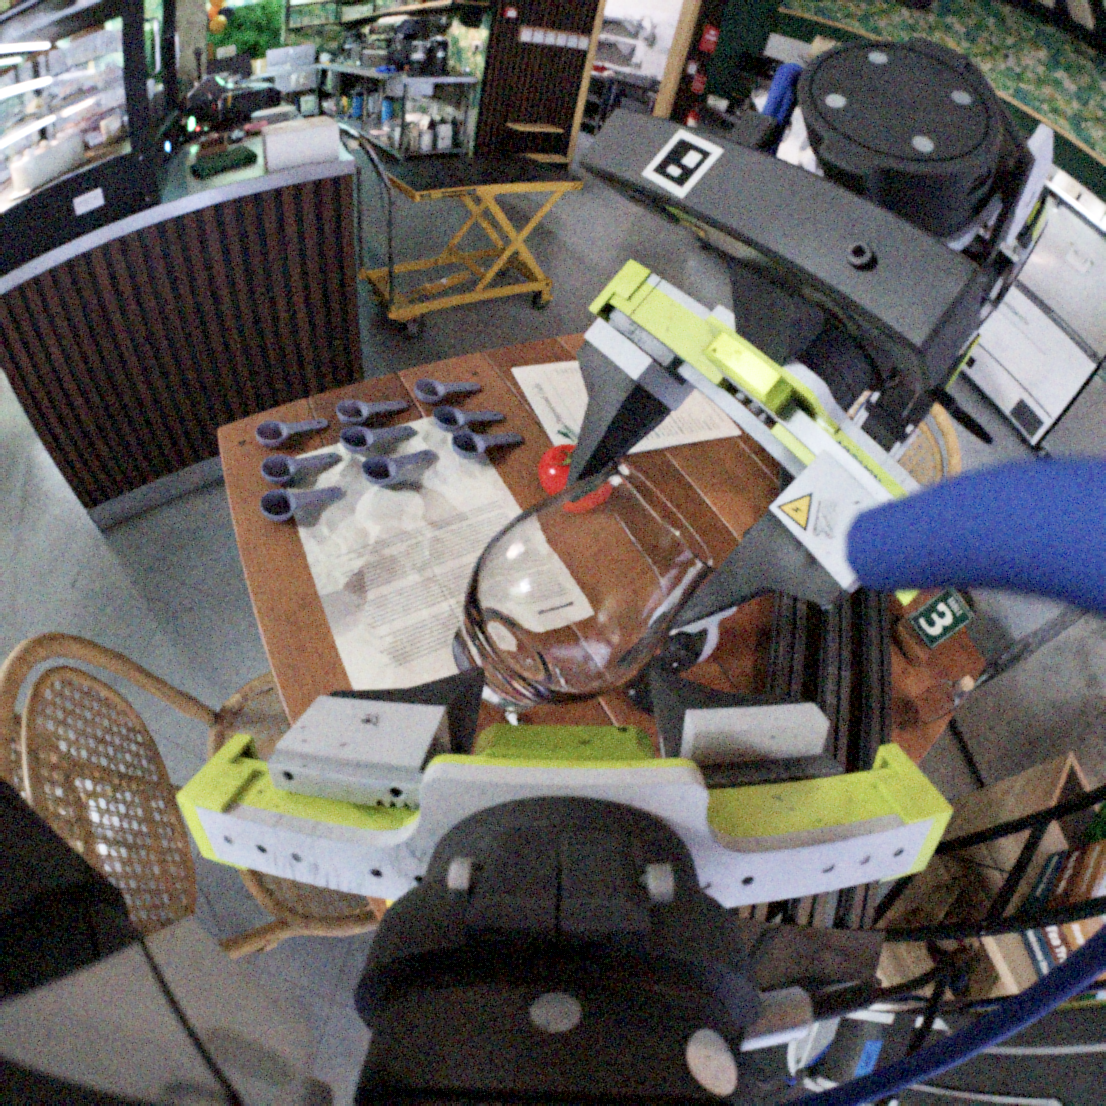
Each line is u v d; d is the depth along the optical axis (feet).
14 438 4.494
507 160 6.030
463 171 5.455
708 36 9.873
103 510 3.963
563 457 1.896
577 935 0.165
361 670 1.494
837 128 0.308
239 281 3.310
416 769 0.350
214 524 4.423
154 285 2.874
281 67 13.789
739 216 0.343
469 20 7.626
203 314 3.346
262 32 12.313
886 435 1.693
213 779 0.342
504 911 0.168
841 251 0.292
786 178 0.311
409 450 2.023
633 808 0.287
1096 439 6.927
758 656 1.743
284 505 1.764
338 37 14.494
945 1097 0.297
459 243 8.484
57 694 1.148
